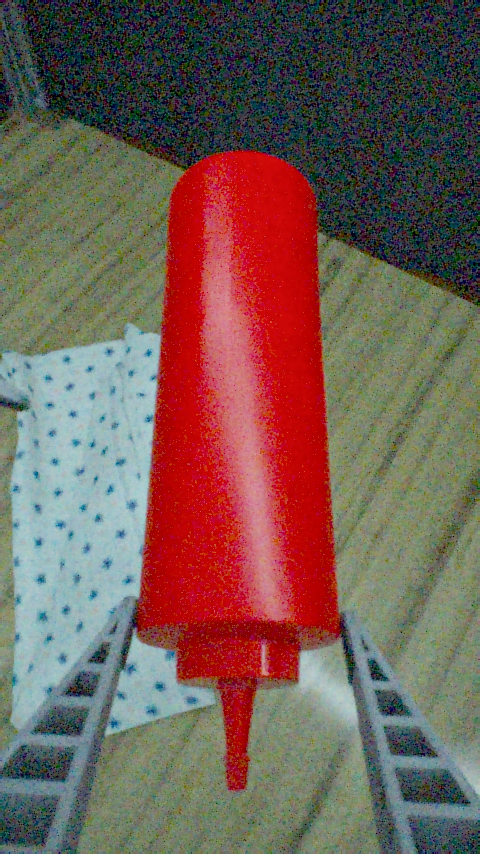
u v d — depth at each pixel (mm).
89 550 633
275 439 230
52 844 139
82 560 632
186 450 231
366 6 639
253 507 217
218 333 249
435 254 829
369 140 760
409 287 851
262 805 571
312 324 268
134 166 952
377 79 696
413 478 722
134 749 590
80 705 179
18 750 164
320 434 248
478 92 639
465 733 601
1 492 707
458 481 721
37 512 679
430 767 167
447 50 624
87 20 841
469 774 585
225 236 270
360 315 828
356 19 653
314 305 276
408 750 184
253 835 560
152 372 719
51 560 666
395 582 667
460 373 789
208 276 263
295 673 218
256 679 213
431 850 157
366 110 731
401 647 636
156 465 241
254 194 280
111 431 694
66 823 144
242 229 271
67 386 769
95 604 598
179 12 765
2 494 706
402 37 649
